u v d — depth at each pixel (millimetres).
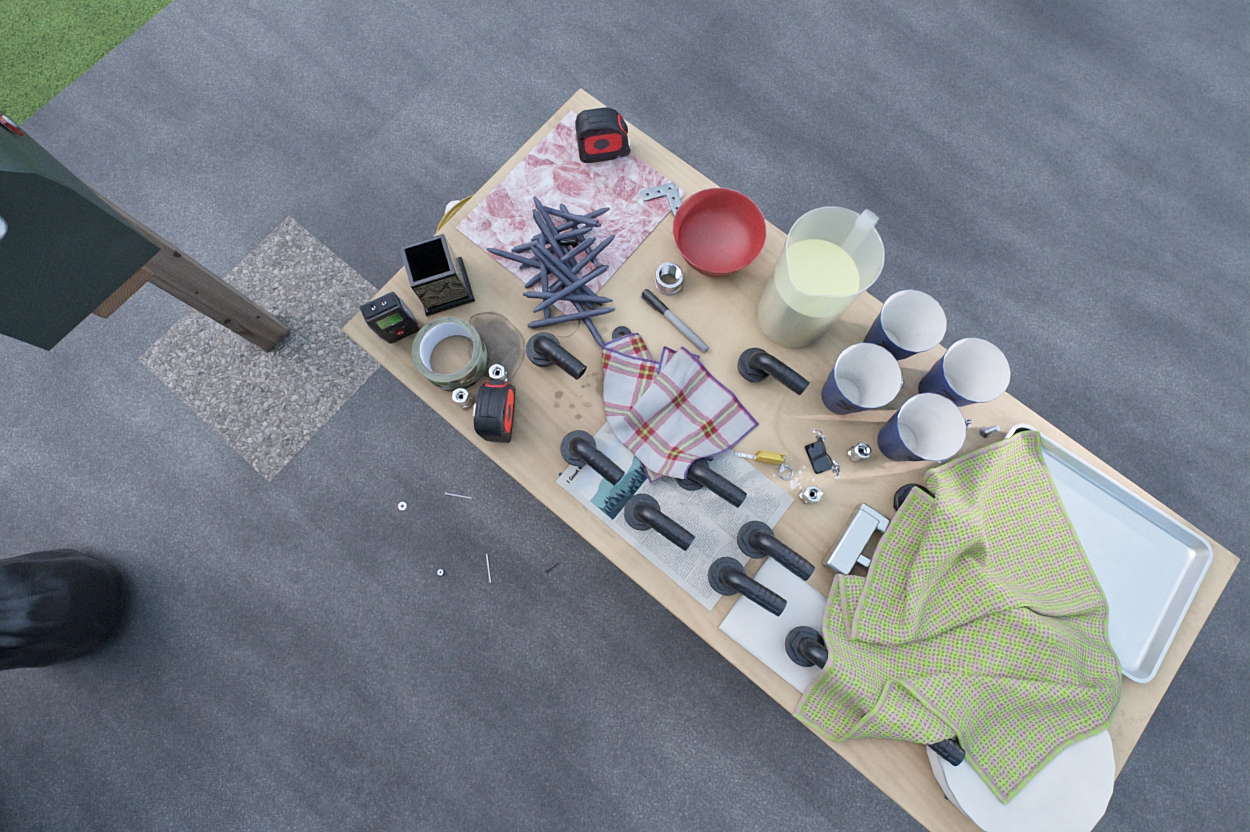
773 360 961
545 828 1577
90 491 1778
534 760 1615
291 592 1713
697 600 949
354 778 1603
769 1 2201
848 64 2138
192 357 1875
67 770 1605
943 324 937
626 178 1122
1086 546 970
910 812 881
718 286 1074
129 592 1711
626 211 1106
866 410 1022
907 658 905
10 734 1625
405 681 1660
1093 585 952
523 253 1086
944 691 857
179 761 1611
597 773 1608
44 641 1486
